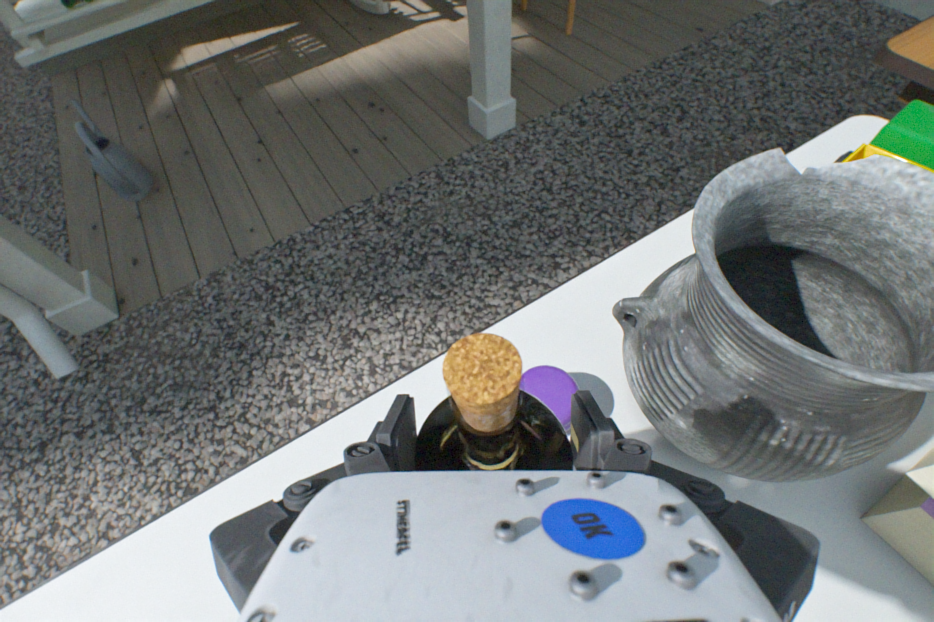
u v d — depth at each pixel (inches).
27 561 41.59
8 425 49.89
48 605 12.76
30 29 66.82
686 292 10.26
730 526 4.38
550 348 15.52
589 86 73.16
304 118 77.07
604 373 14.80
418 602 2.82
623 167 61.69
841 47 71.55
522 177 62.85
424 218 60.49
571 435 7.12
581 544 3.27
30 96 92.82
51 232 67.69
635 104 69.26
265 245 61.05
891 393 7.53
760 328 7.22
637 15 84.03
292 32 95.86
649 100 69.43
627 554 3.17
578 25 84.36
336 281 56.15
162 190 70.40
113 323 56.43
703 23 79.97
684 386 9.95
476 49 59.06
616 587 2.88
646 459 5.10
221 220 64.99
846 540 11.54
